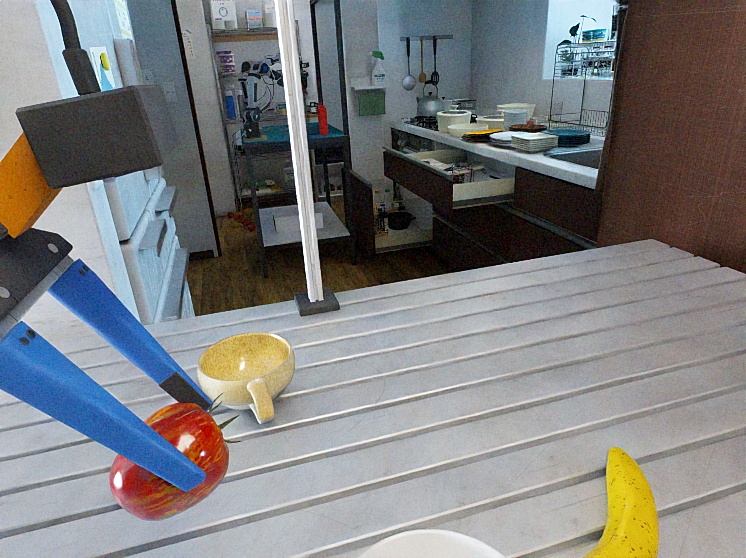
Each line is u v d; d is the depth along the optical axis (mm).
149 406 559
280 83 3477
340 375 594
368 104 3529
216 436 290
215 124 4394
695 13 924
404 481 451
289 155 5113
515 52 3141
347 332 688
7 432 531
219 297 3040
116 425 234
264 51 4698
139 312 969
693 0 924
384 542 306
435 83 3327
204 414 294
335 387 579
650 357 592
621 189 1170
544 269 859
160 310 1095
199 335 704
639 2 1039
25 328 216
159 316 1070
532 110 2969
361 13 3375
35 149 196
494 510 405
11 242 243
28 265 243
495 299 756
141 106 200
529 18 2951
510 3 3109
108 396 237
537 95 2995
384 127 3703
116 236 882
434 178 2276
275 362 589
